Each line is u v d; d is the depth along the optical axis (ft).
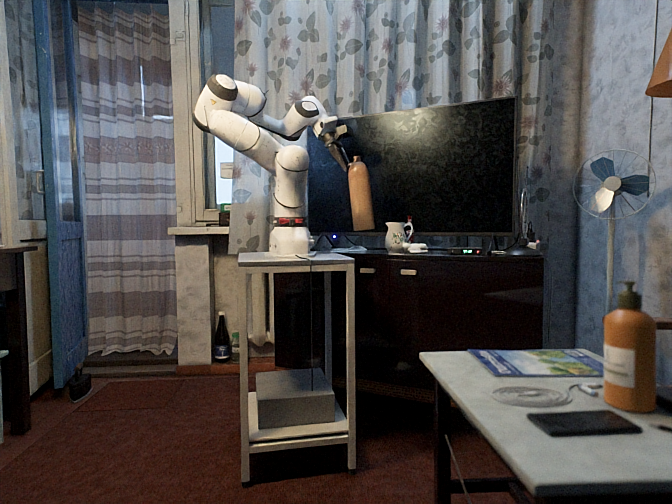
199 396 7.464
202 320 8.558
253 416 5.479
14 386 6.245
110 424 6.485
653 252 7.013
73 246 8.450
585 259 8.668
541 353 3.960
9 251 5.821
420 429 6.204
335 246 7.836
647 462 2.212
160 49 9.379
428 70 8.233
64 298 7.753
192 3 8.587
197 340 8.574
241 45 7.940
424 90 8.244
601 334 8.245
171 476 5.131
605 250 8.099
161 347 9.429
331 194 7.334
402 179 6.807
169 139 9.562
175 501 4.675
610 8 7.960
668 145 6.720
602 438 2.447
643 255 7.214
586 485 2.046
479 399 2.971
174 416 6.709
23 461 5.538
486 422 2.633
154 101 9.265
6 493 4.898
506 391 3.109
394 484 4.920
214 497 4.728
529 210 8.497
